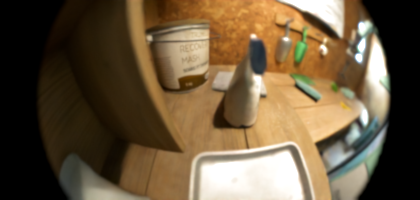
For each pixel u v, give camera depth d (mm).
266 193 104
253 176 136
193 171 135
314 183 81
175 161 166
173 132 139
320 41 415
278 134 202
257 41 101
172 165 158
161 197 103
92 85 81
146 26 351
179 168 155
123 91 87
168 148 170
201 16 443
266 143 189
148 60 81
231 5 398
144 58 75
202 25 244
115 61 65
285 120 233
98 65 64
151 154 172
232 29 487
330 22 266
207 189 123
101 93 90
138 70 73
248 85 142
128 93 89
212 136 215
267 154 163
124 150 165
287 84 502
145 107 101
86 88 84
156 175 137
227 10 418
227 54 582
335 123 227
